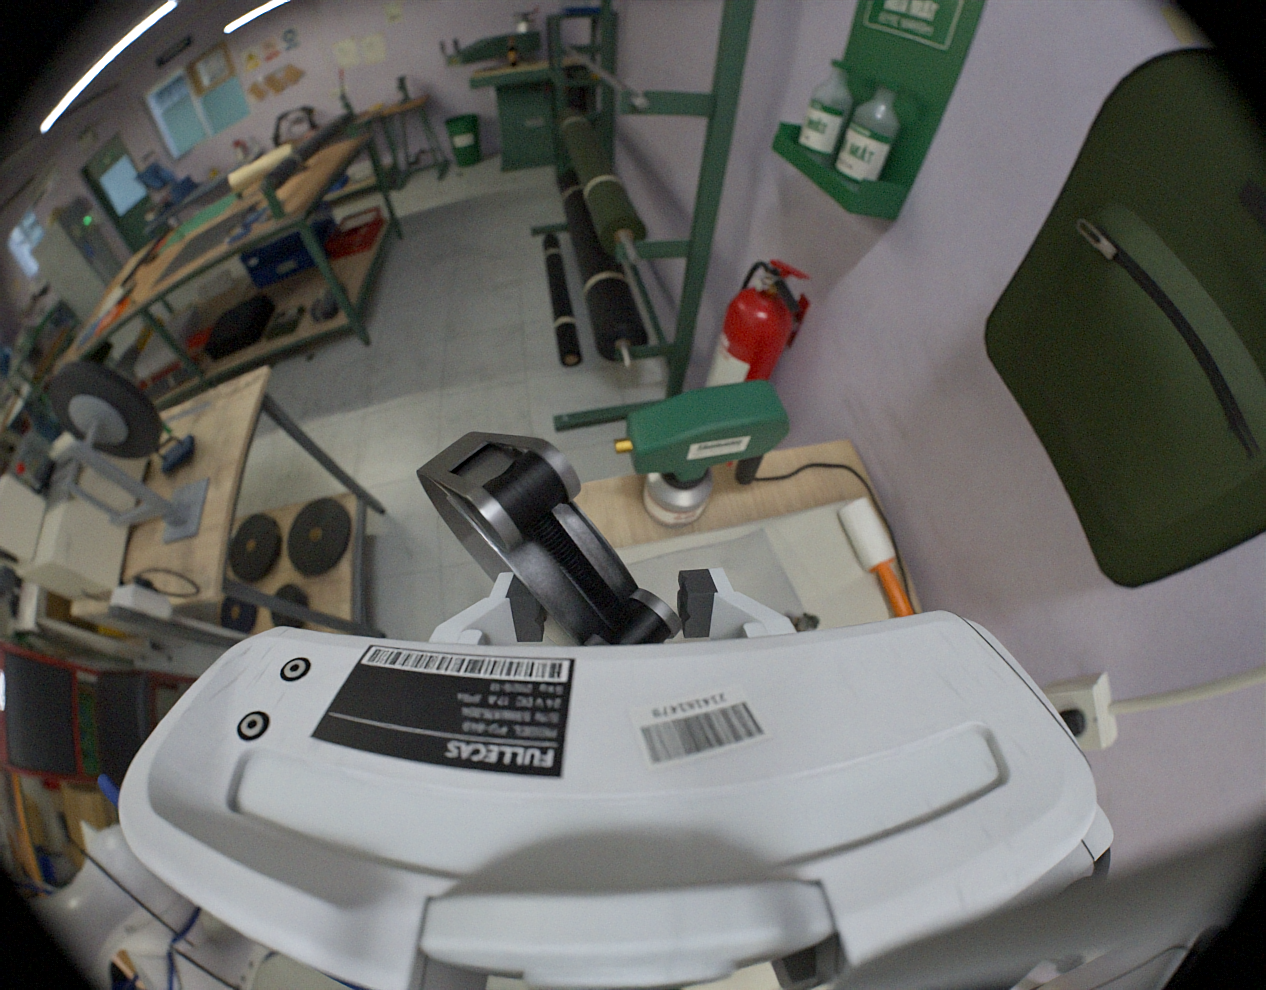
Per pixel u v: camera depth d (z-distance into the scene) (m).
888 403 0.612
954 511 0.505
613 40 1.358
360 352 1.843
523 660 0.081
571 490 0.107
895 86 0.304
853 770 0.056
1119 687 0.226
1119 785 0.185
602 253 1.495
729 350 0.842
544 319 1.945
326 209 1.866
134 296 0.999
